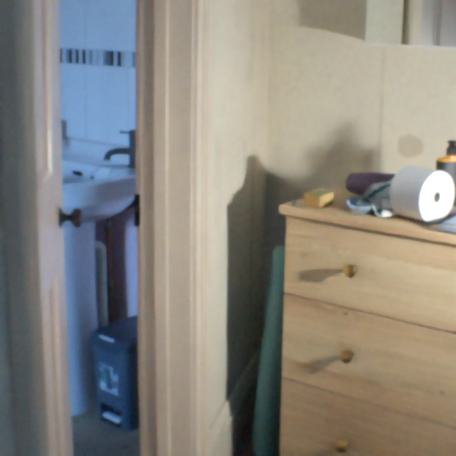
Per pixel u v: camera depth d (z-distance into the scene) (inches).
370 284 78.59
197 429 79.93
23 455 44.42
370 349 79.62
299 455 86.41
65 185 89.09
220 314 88.77
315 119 103.83
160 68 73.08
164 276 76.66
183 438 80.05
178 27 72.63
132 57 102.74
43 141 68.95
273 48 105.78
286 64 105.04
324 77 102.23
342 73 100.74
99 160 105.00
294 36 103.77
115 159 104.71
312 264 81.95
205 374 80.49
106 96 106.23
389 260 77.07
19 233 41.96
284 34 104.55
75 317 101.97
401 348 77.70
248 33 93.79
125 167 99.63
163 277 76.69
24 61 40.83
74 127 110.44
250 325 104.59
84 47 107.29
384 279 77.66
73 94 109.67
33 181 43.72
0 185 41.37
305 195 82.38
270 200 109.49
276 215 109.30
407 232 75.08
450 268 73.73
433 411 76.74
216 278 86.20
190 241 76.11
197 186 75.32
